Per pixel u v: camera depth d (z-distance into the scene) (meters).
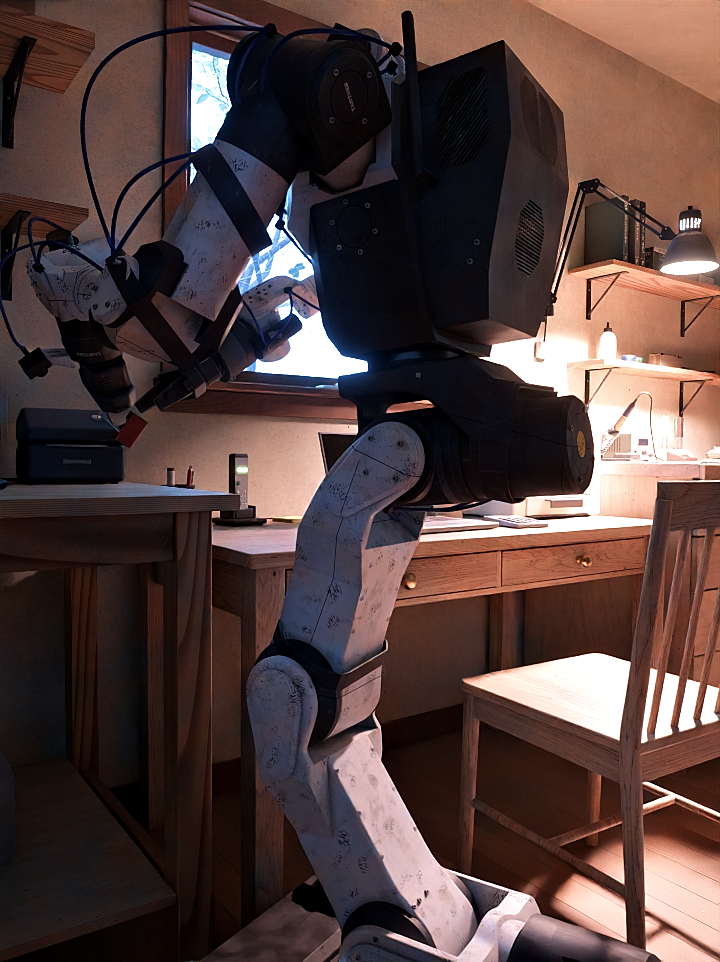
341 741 1.054
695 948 1.390
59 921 1.123
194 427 1.955
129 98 1.825
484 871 1.661
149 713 1.817
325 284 0.905
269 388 2.027
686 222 2.361
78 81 1.754
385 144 0.825
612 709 1.381
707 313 3.323
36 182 1.710
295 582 1.013
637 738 1.211
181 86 1.884
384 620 1.039
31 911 1.146
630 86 2.958
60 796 1.542
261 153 0.754
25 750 1.740
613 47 2.890
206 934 1.232
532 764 2.251
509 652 2.533
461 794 1.564
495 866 1.682
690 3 2.588
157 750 1.832
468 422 0.859
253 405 2.033
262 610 1.363
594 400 2.886
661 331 3.125
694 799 2.017
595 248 2.759
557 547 1.849
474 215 0.812
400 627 2.374
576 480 0.832
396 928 0.916
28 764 1.698
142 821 1.861
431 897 0.964
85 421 1.525
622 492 2.314
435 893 0.973
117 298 0.771
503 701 1.451
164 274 0.760
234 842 1.776
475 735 1.549
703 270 2.440
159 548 1.176
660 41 2.840
